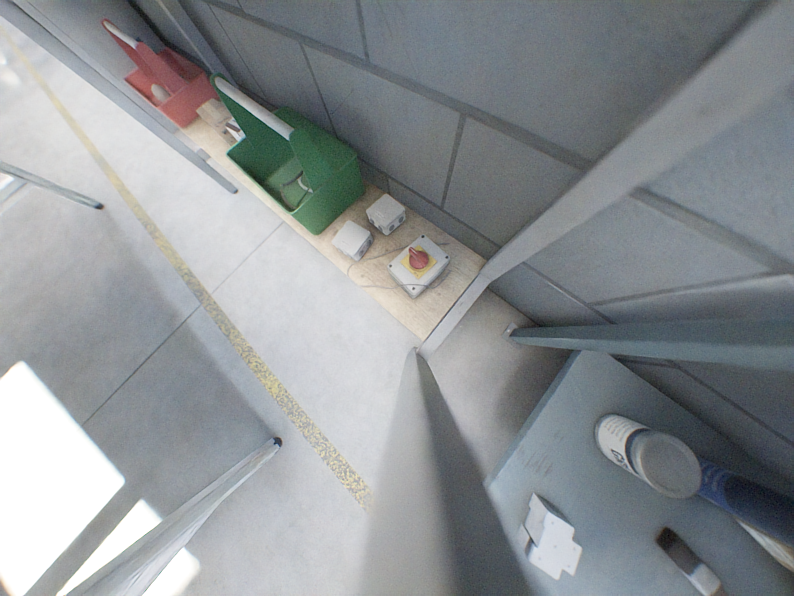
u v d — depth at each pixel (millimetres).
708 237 189
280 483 555
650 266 247
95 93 1246
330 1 257
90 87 1276
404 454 82
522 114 217
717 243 187
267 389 628
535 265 399
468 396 564
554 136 213
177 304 747
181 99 658
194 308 734
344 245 458
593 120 182
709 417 382
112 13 714
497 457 519
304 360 640
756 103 95
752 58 87
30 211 1000
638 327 253
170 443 615
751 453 376
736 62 90
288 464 566
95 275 832
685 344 198
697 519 277
